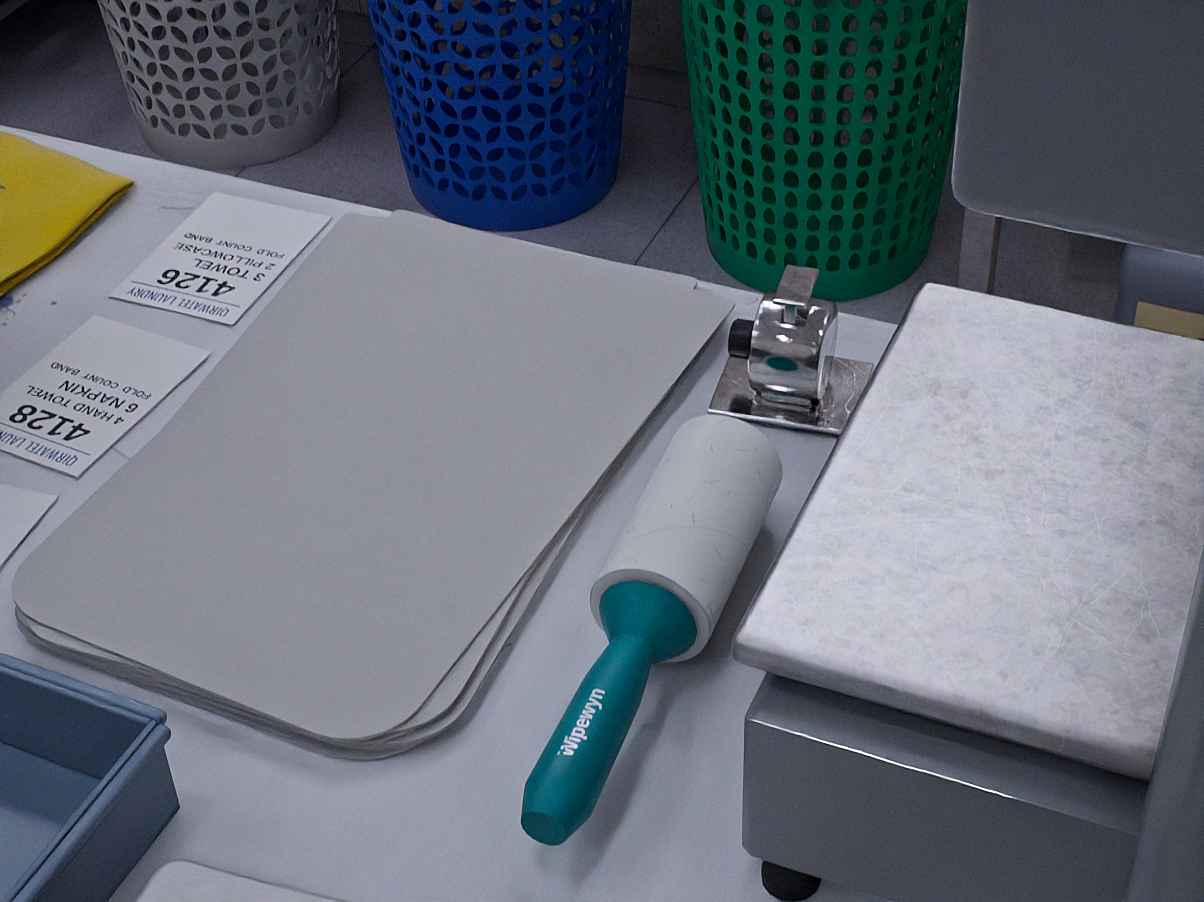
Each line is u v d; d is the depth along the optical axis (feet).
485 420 2.958
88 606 2.675
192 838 2.421
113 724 2.380
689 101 9.226
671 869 2.360
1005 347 2.567
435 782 2.478
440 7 9.784
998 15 1.418
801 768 2.184
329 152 8.975
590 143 8.264
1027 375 2.520
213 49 8.424
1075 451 2.402
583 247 8.314
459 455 2.897
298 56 9.500
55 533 2.792
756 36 7.136
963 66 1.467
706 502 2.622
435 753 2.515
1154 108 1.413
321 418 2.974
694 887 2.339
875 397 2.495
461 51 9.671
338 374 3.057
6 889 2.351
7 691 2.444
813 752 2.159
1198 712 1.777
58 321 3.272
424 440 2.926
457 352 3.091
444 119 8.055
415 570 2.710
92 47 9.832
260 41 9.524
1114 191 1.468
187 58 9.465
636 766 2.489
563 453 2.893
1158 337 2.574
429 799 2.457
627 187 8.666
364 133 9.095
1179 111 1.406
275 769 2.503
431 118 8.091
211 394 3.028
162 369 3.152
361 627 2.628
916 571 2.248
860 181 8.574
